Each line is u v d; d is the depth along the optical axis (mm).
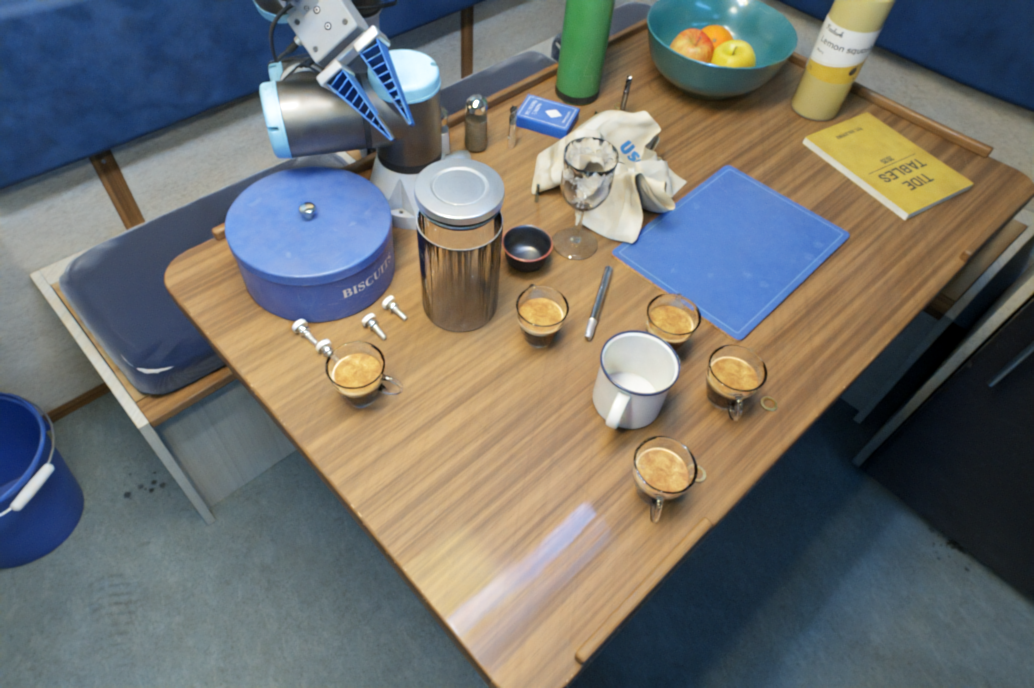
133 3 1127
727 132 1152
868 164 1097
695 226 999
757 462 776
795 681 1337
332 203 866
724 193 1047
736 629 1389
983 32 1452
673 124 1158
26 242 1295
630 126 1033
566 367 841
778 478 1599
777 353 872
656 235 984
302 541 1449
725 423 804
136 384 1154
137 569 1399
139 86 1211
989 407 1261
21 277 1330
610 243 979
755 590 1438
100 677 1281
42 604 1353
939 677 1359
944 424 1348
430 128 882
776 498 1568
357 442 763
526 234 944
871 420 1710
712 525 728
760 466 773
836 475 1612
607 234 984
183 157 1405
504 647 643
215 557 1421
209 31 1236
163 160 1380
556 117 1122
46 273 1333
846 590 1450
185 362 1149
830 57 1098
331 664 1310
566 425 791
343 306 851
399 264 932
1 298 1329
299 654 1318
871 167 1092
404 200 951
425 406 796
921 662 1373
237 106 1418
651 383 827
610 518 725
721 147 1126
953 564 1498
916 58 1558
